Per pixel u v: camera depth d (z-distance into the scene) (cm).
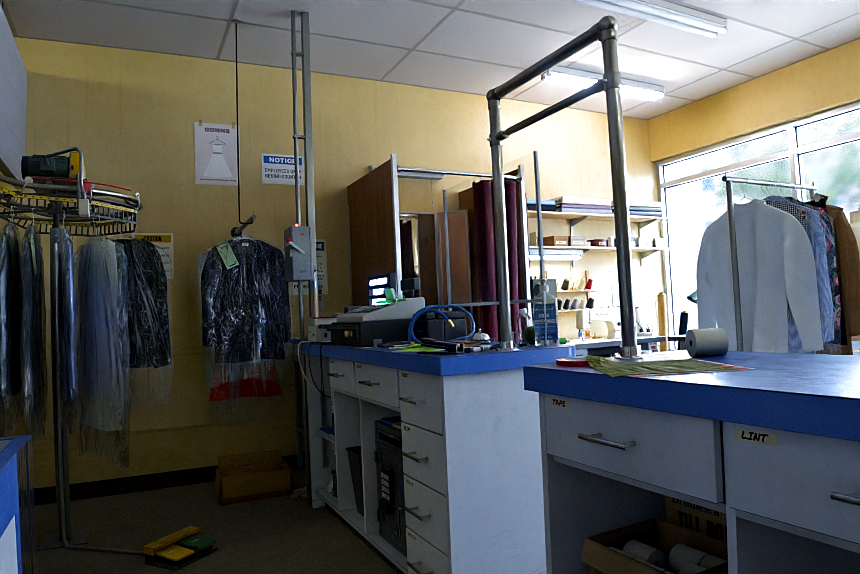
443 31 385.0
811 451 84.2
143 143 385.8
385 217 380.4
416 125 475.9
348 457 290.9
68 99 367.3
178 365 387.1
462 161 492.6
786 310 262.7
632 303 151.2
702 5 360.0
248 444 403.5
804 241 257.2
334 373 281.7
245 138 415.5
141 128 385.7
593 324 543.4
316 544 275.4
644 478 113.3
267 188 420.3
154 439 377.7
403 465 215.7
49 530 301.6
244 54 403.9
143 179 384.5
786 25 388.5
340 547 270.8
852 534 78.9
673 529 144.6
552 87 493.2
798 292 260.5
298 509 327.6
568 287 533.2
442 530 189.2
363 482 259.8
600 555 133.6
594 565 134.0
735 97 502.3
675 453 106.6
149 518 318.8
